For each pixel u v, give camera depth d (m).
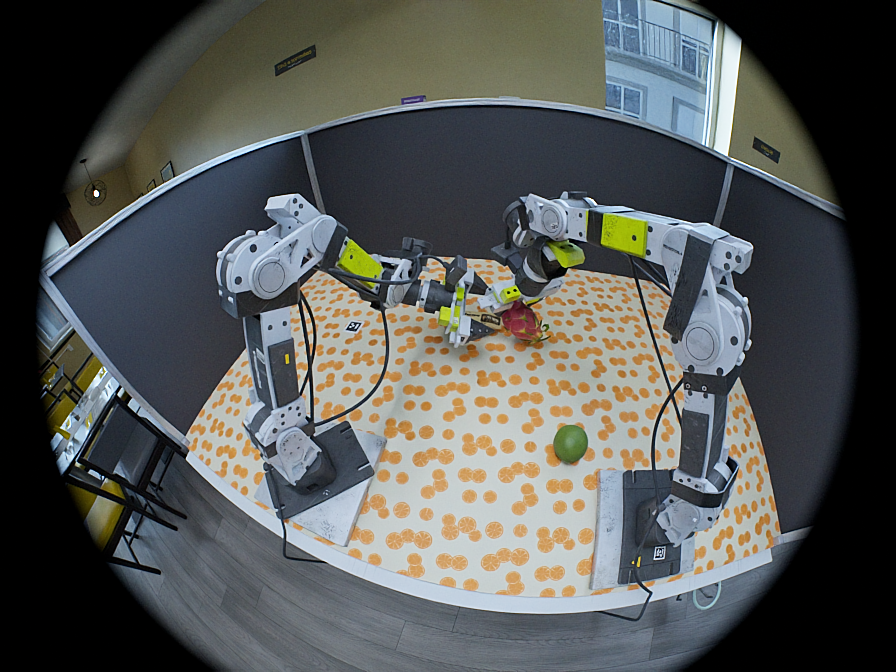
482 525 0.361
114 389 0.716
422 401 0.547
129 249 0.272
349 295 0.852
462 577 0.298
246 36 0.728
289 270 0.256
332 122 0.677
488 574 0.299
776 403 0.295
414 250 0.506
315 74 1.070
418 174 0.792
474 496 0.399
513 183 0.747
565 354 0.612
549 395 0.534
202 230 0.478
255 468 0.427
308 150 0.769
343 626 0.636
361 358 0.645
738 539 0.194
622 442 0.433
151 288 0.356
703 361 0.173
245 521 0.973
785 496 0.174
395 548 0.336
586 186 0.687
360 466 0.425
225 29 0.609
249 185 0.591
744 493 0.257
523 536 0.340
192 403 0.495
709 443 0.176
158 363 0.391
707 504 0.165
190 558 0.670
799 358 0.236
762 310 0.387
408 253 0.482
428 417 0.519
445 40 0.877
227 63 0.874
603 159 0.611
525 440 0.467
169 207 0.355
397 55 0.975
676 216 0.635
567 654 0.472
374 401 0.552
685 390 0.206
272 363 0.267
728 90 0.499
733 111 0.547
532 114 0.582
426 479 0.426
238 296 0.213
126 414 0.633
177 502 0.922
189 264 0.461
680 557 0.219
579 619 0.608
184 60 0.648
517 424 0.493
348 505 0.376
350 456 0.434
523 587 0.275
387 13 0.749
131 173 1.663
